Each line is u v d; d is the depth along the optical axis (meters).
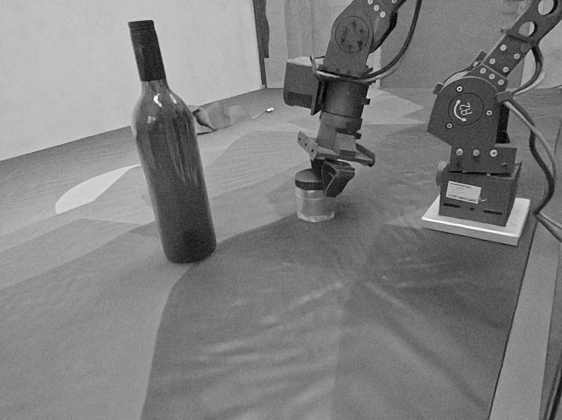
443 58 2.988
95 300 0.465
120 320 0.427
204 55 1.680
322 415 0.301
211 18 1.675
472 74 0.458
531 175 0.682
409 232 0.542
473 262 0.464
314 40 3.507
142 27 0.419
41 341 0.409
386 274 0.459
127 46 1.389
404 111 1.228
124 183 0.846
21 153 1.170
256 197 0.707
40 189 0.861
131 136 1.265
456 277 0.441
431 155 0.826
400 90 1.579
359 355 0.352
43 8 1.153
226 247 0.551
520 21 0.435
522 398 0.303
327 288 0.445
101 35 1.301
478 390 0.309
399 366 0.337
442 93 0.471
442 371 0.328
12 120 1.137
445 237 0.521
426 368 0.332
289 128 1.165
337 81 0.536
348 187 0.709
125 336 0.403
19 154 1.167
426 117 1.131
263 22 2.872
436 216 0.544
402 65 3.174
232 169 0.864
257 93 1.872
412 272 0.457
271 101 1.629
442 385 0.316
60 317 0.442
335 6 3.285
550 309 0.387
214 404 0.319
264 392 0.325
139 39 0.422
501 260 0.463
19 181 0.929
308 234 0.564
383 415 0.297
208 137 1.156
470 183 0.505
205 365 0.358
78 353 0.387
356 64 0.502
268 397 0.321
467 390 0.310
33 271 0.541
